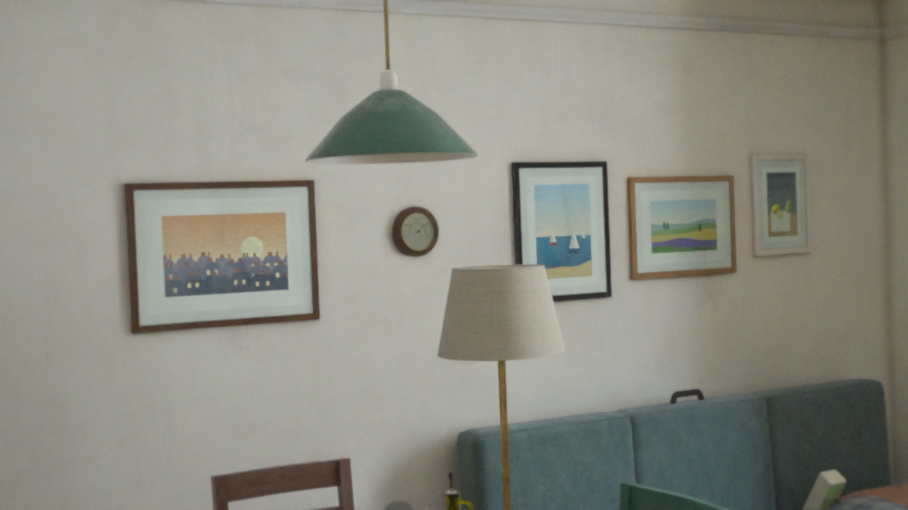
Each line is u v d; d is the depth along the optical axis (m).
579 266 4.335
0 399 3.416
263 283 3.770
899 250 5.037
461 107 4.117
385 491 3.989
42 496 3.471
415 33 4.033
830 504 4.436
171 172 3.644
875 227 5.060
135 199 3.580
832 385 4.705
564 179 4.302
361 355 3.945
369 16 3.952
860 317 5.021
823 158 4.917
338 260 3.905
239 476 3.314
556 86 4.300
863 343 5.030
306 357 3.854
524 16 4.224
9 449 3.428
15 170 3.432
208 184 3.680
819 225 4.909
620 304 4.438
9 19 3.422
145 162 3.607
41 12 3.463
